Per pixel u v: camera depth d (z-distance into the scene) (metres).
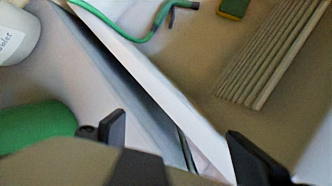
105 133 0.070
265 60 0.220
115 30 0.369
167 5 0.472
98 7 0.443
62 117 0.138
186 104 0.185
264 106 0.189
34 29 0.227
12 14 0.195
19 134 0.098
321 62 0.165
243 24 0.393
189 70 0.388
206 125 0.159
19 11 0.214
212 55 0.385
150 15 0.512
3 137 0.090
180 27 0.452
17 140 0.093
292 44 0.200
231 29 0.398
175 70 0.400
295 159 0.125
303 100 0.153
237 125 0.206
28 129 0.105
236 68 0.301
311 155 0.122
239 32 0.387
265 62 0.216
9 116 0.109
